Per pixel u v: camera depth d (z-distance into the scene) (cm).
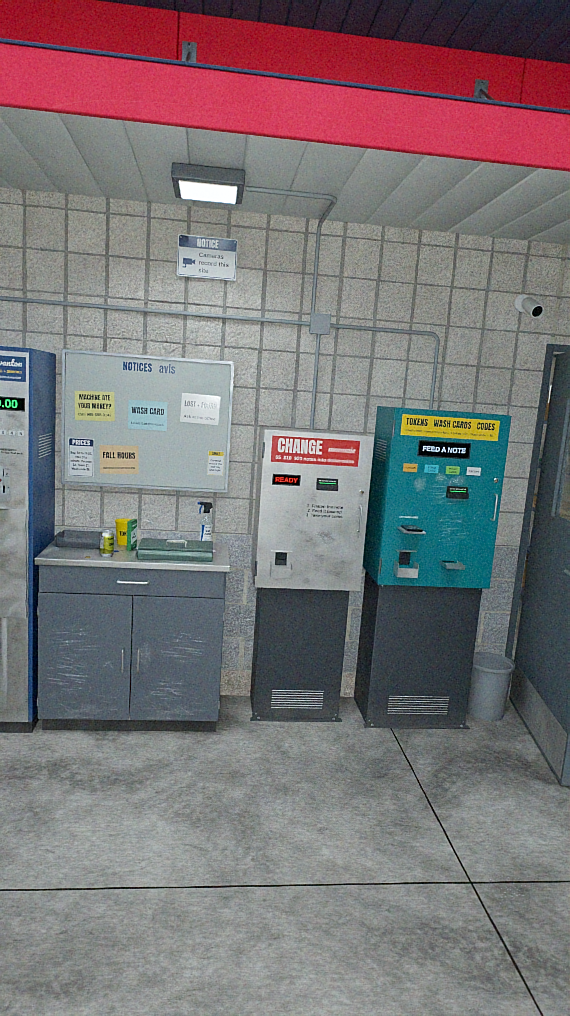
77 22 308.8
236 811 275.0
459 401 362.5
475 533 338.0
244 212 333.4
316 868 245.0
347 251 342.5
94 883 230.1
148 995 189.2
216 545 355.4
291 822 270.4
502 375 362.6
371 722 356.1
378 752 329.0
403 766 317.9
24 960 197.8
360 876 242.4
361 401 356.9
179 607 317.8
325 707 358.2
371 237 342.2
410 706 356.4
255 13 310.2
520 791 303.8
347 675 385.8
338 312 348.5
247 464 357.0
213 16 314.4
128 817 266.4
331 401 356.7
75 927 211.0
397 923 221.7
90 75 219.4
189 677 324.8
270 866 244.3
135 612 316.0
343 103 229.1
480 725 364.4
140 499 355.4
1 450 298.8
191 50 315.0
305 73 323.0
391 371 355.5
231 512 360.5
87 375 337.0
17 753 306.2
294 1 298.7
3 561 306.1
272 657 349.7
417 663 352.6
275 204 316.5
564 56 328.9
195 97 223.9
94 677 319.7
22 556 306.6
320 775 305.5
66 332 336.2
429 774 312.6
